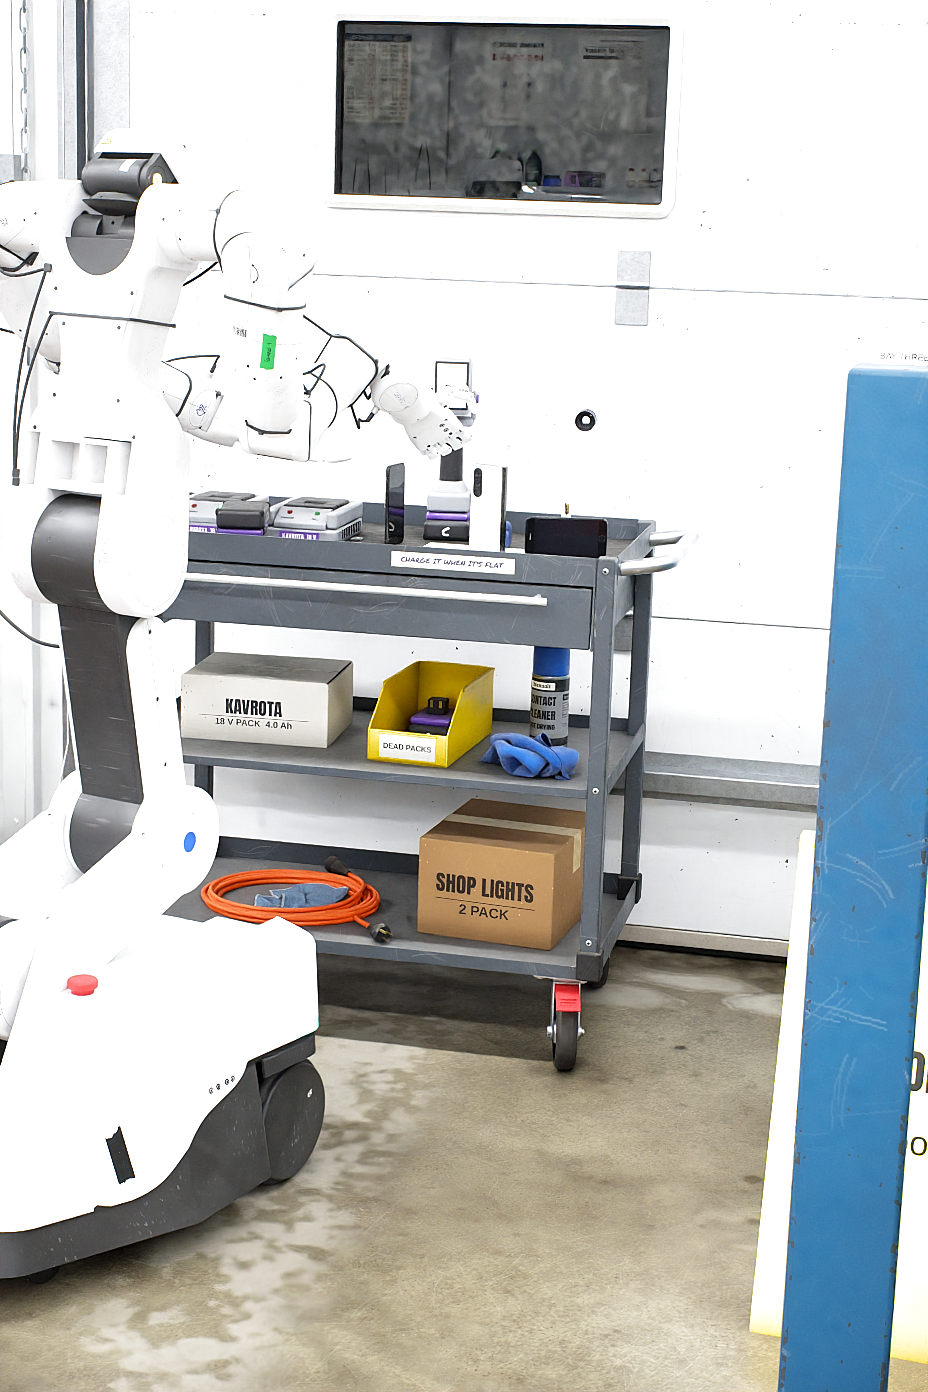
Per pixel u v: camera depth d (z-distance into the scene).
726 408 4.113
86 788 3.240
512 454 4.217
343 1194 3.278
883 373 1.165
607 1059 3.815
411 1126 3.520
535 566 3.580
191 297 4.292
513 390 4.192
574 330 4.145
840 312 4.034
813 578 4.141
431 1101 3.618
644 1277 3.058
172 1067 3.015
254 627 4.400
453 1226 3.189
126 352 3.034
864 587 1.185
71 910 3.017
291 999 3.201
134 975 3.043
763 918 4.294
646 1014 4.029
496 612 3.611
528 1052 3.835
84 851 3.233
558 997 3.710
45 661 4.595
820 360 4.058
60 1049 2.915
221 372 4.309
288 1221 3.188
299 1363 2.809
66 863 3.262
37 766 4.637
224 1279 3.015
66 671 3.178
